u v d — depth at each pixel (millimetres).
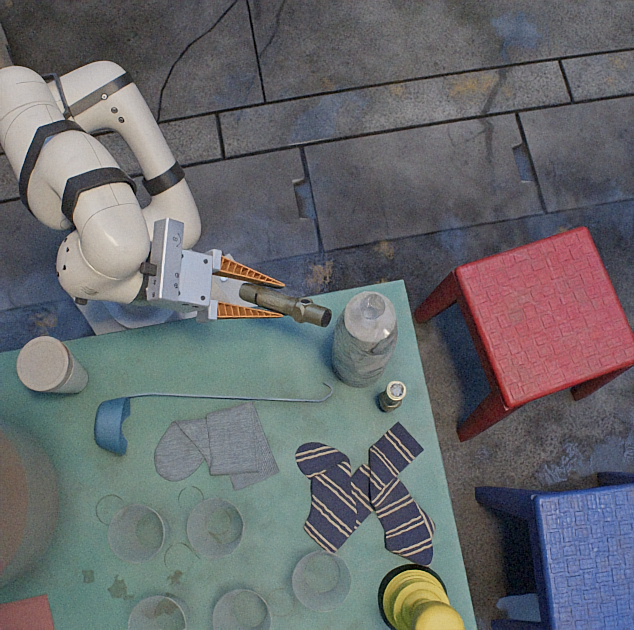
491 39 2044
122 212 740
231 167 1952
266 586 997
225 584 998
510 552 1710
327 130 1976
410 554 990
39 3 2090
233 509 1022
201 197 1932
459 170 1945
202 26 2061
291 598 993
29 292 1874
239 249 1896
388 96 2000
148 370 1071
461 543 1716
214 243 1901
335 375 1067
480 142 1965
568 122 1979
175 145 1970
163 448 1041
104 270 741
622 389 1801
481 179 1939
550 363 1381
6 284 1880
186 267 837
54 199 756
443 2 2075
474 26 2055
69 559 1007
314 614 988
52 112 790
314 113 1989
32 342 951
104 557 1007
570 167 1946
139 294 801
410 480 1030
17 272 1887
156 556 1007
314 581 998
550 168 1946
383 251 1892
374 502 998
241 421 1041
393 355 1073
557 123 1978
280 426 1050
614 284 1866
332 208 1921
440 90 2004
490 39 2044
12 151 776
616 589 1280
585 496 1322
